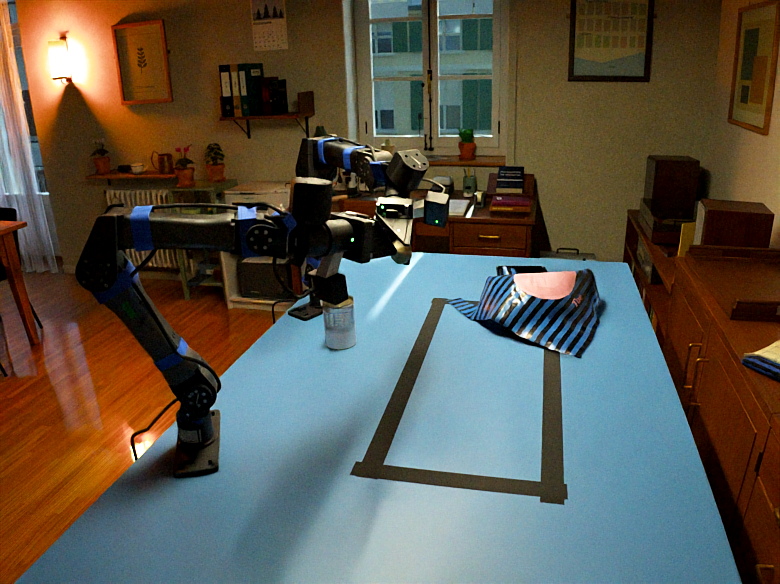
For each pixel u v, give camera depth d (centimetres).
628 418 106.0
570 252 350.3
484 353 132.8
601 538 78.8
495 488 90.0
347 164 130.7
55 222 462.1
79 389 294.6
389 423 108.0
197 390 95.8
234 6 363.7
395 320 151.6
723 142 295.0
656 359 126.6
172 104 398.9
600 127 336.5
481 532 81.4
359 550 79.0
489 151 379.3
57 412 273.7
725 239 201.0
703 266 184.0
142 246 86.9
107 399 284.9
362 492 90.4
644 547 76.6
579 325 141.2
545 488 89.4
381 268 190.5
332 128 377.2
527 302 139.5
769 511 103.4
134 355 330.3
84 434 256.2
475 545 79.1
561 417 107.5
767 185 232.5
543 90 337.2
